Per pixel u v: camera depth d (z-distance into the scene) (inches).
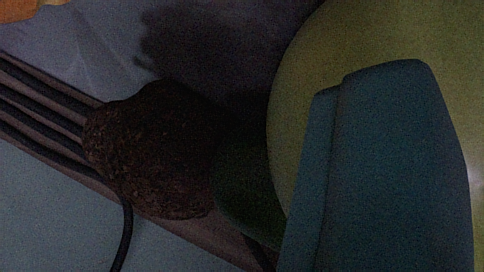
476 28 4.81
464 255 2.00
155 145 10.10
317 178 2.12
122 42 11.43
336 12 5.66
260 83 10.12
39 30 12.79
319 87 5.35
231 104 11.04
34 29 12.88
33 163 19.39
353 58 5.19
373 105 2.27
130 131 10.36
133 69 11.94
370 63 5.06
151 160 10.05
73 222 18.37
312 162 2.21
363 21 5.33
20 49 13.94
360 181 1.98
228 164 8.79
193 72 10.93
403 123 2.13
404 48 4.94
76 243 18.03
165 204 10.08
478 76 4.61
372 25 5.24
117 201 18.24
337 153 2.15
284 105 5.74
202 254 17.74
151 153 10.07
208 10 9.46
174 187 9.98
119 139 10.42
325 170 2.14
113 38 11.49
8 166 19.36
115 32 11.31
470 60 4.68
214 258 17.66
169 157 10.02
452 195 2.05
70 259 17.78
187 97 10.95
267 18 8.88
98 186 18.10
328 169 2.14
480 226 4.45
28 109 16.43
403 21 5.09
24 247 17.99
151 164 10.05
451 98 4.62
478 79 4.60
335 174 2.07
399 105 2.22
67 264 17.70
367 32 5.23
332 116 2.39
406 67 2.42
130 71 12.06
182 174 9.98
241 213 8.61
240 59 9.93
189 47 10.43
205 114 10.64
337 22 5.55
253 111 10.84
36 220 18.43
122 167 10.28
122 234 16.58
